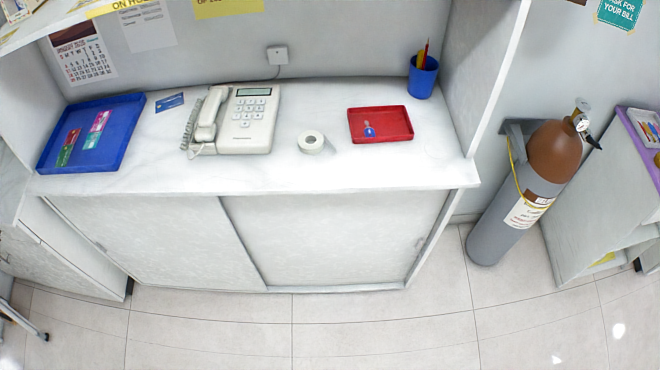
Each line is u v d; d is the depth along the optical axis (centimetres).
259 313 140.0
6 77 57.1
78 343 122.5
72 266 99.3
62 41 70.2
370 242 105.3
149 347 127.0
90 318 131.8
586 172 120.6
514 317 133.2
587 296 133.6
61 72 78.9
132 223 89.8
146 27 72.9
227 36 78.4
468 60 66.9
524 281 143.3
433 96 85.9
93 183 71.2
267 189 69.9
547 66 86.0
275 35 79.3
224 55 83.0
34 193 69.7
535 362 118.4
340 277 130.8
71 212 85.4
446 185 70.1
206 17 73.2
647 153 81.3
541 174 94.1
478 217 159.5
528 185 101.1
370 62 86.9
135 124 81.6
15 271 120.4
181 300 142.1
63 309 132.3
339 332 135.0
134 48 77.4
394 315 138.7
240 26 76.4
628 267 138.9
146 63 82.1
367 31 79.1
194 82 89.4
